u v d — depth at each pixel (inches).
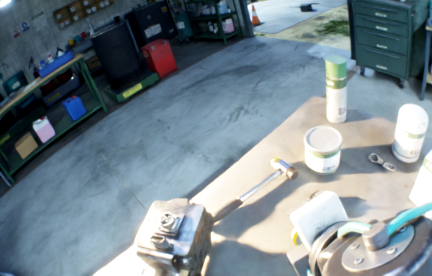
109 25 212.08
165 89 134.00
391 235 4.35
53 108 178.35
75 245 66.10
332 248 6.58
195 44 189.94
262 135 83.67
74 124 121.65
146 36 214.04
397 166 20.93
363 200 19.72
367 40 83.27
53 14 171.49
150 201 73.64
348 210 19.56
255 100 101.68
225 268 18.96
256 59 135.37
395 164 21.20
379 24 74.19
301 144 27.58
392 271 3.22
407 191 18.41
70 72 192.48
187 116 105.53
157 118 111.23
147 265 16.43
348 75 100.01
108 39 119.94
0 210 90.69
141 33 210.91
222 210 22.40
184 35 196.27
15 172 115.16
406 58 72.44
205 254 18.25
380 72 96.08
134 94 141.59
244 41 166.51
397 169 20.67
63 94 189.64
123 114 124.87
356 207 19.47
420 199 16.37
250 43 160.15
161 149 92.39
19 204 90.08
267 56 135.43
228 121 94.97
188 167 81.05
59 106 175.95
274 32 169.39
